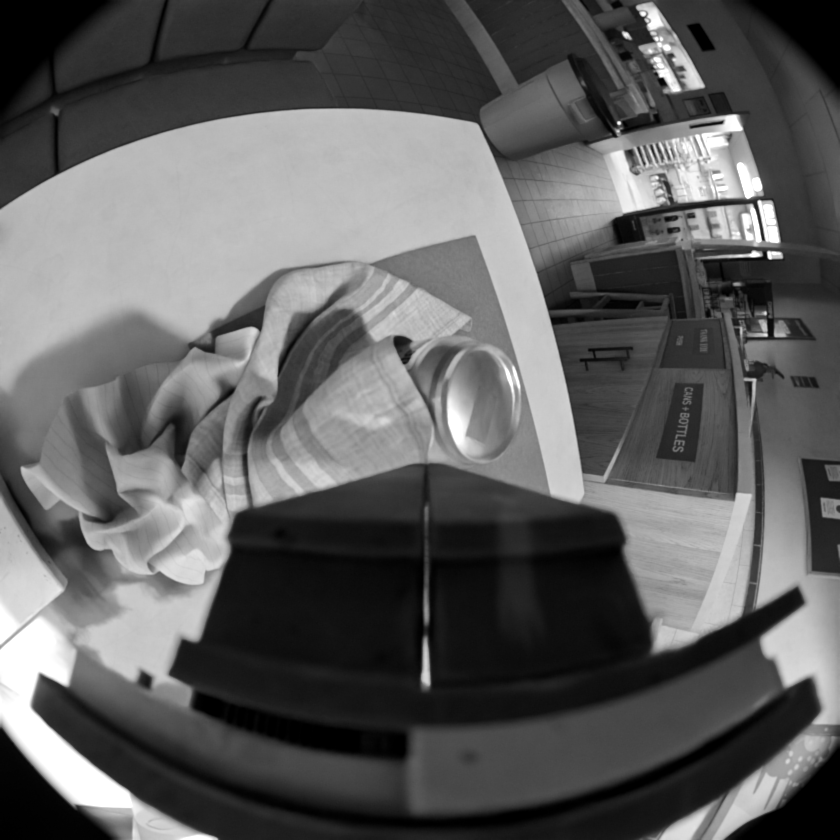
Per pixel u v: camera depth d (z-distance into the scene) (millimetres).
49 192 77
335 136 211
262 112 167
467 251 318
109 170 105
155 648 140
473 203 327
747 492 393
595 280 2096
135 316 141
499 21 1188
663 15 1153
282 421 168
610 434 717
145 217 133
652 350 1001
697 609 564
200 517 161
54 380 107
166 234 145
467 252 318
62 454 90
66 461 92
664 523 549
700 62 1380
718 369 762
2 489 74
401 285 249
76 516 116
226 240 173
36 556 85
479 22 1256
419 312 270
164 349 156
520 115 1298
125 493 122
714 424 595
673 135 2255
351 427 144
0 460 78
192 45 212
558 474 478
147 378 148
